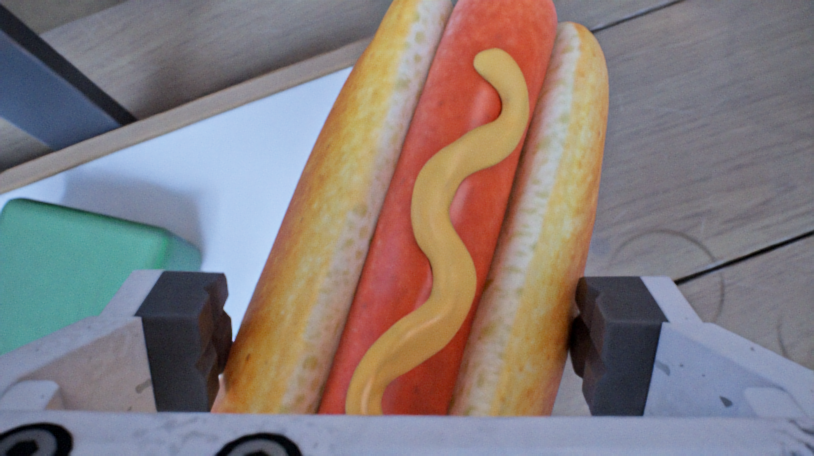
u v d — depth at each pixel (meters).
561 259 0.111
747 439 0.065
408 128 0.116
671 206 0.423
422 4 0.116
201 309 0.101
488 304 0.108
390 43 0.114
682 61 0.447
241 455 0.060
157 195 0.359
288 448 0.062
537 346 0.108
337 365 0.105
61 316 0.299
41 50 0.306
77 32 0.501
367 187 0.109
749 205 0.418
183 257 0.321
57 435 0.062
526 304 0.107
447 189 0.102
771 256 0.409
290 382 0.102
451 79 0.109
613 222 0.424
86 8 0.495
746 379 0.089
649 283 0.111
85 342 0.091
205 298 0.104
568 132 0.113
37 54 0.301
